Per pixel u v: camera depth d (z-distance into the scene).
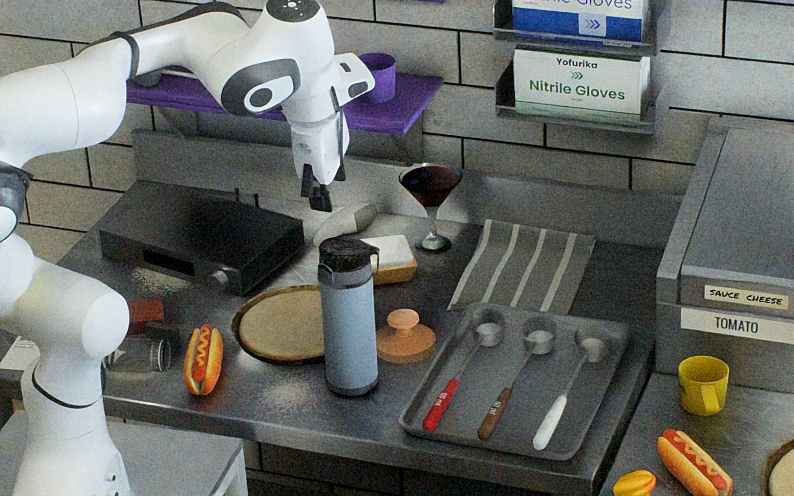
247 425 3.045
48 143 2.450
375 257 3.397
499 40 3.247
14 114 2.414
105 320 2.672
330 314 3.007
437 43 3.417
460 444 2.959
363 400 3.071
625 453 2.920
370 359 3.056
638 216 3.407
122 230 3.452
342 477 3.985
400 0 3.400
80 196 3.856
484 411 3.023
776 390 3.070
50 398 2.763
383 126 3.280
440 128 3.500
